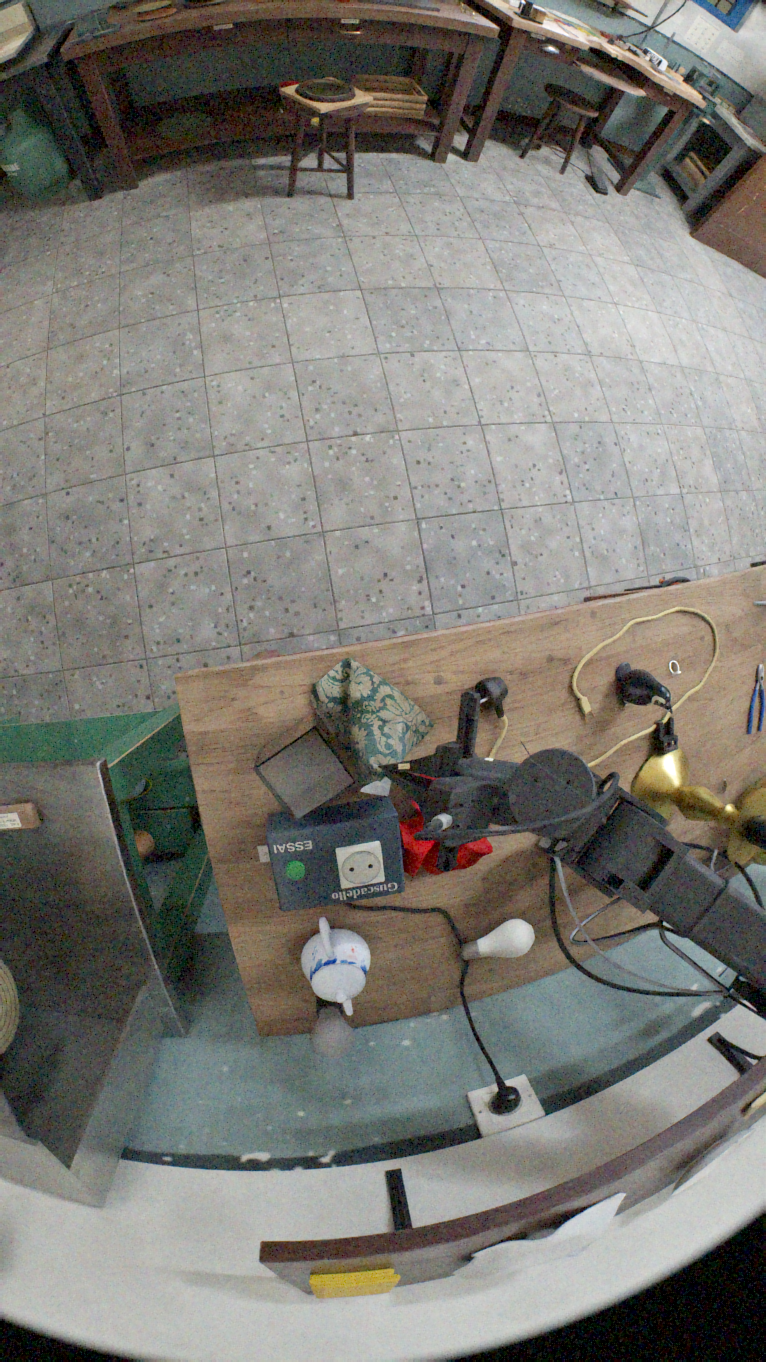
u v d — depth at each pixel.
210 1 0.596
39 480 1.428
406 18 0.652
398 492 1.417
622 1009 0.387
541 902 0.529
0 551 1.421
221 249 1.457
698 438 1.421
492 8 0.584
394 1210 0.181
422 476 1.419
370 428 1.425
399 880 0.475
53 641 1.409
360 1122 0.335
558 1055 0.357
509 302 1.445
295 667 0.544
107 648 1.406
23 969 0.529
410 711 0.515
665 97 0.665
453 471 1.419
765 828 0.303
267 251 1.454
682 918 0.208
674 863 0.228
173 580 1.412
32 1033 0.460
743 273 1.463
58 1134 0.266
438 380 1.430
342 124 1.290
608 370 1.432
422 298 1.443
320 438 1.425
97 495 1.424
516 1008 0.480
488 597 1.404
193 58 1.086
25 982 0.528
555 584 1.404
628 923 0.524
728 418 1.424
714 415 1.425
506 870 0.532
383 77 1.168
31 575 1.416
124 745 0.769
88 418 1.434
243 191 1.470
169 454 1.427
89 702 1.401
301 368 1.434
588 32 0.561
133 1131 0.318
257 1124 0.346
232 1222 0.178
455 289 1.445
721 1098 0.086
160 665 1.404
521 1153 0.219
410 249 1.452
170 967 0.635
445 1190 0.197
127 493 1.423
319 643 1.403
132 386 1.436
